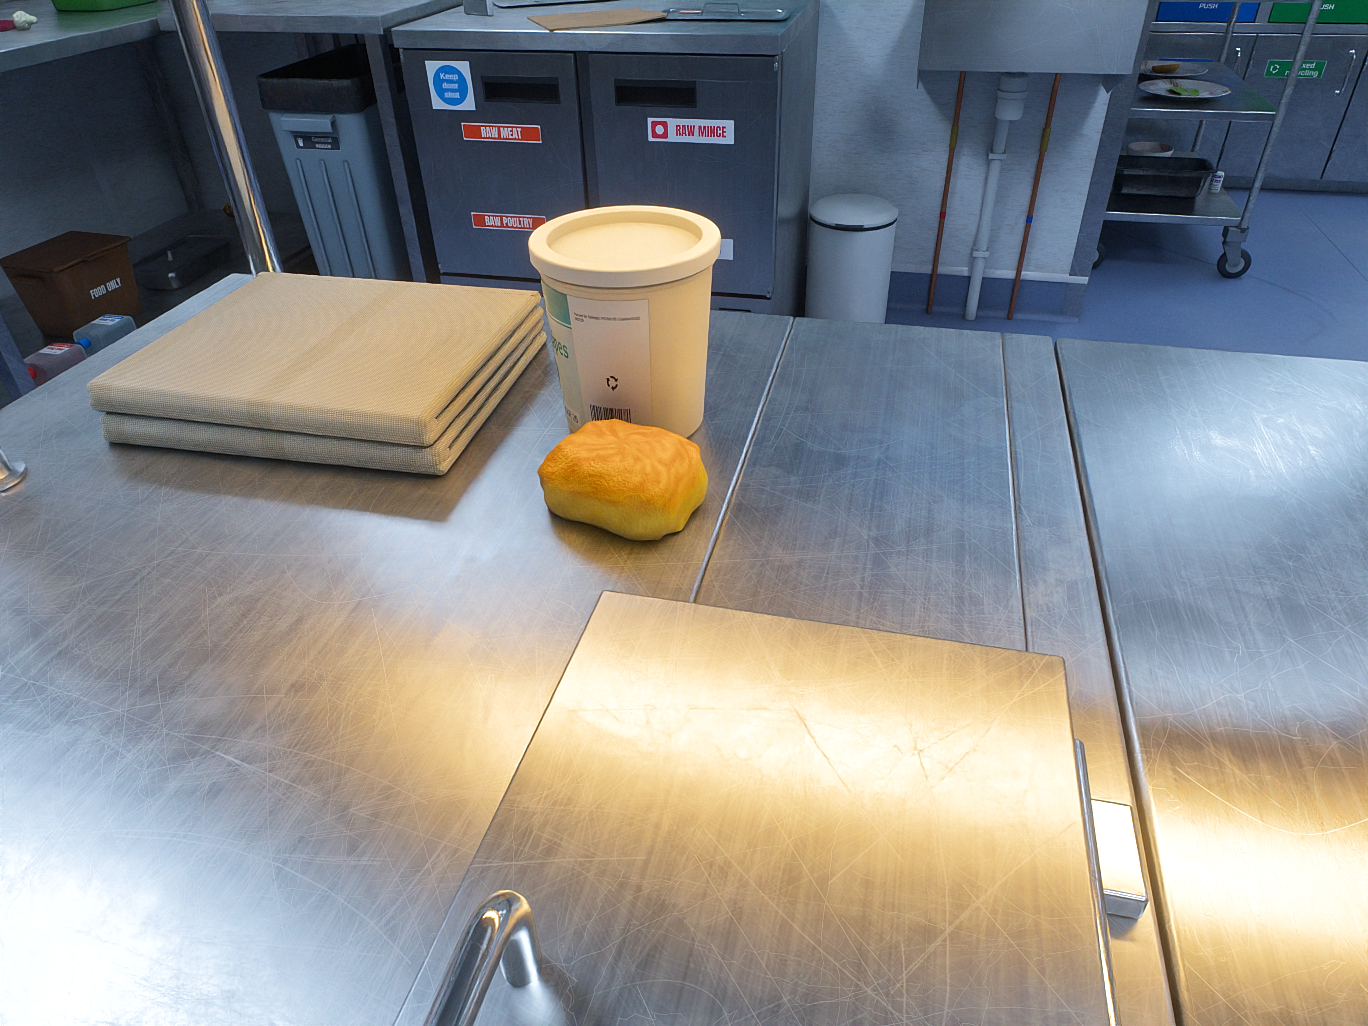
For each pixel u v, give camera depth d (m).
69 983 0.303
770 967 0.267
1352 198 3.722
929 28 2.155
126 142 3.028
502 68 2.109
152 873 0.335
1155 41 3.585
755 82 1.997
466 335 0.611
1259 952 0.302
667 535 0.494
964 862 0.293
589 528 0.500
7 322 2.505
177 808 0.358
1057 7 2.072
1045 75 2.475
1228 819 0.343
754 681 0.359
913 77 2.553
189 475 0.553
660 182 2.173
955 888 0.286
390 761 0.374
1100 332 2.761
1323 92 3.550
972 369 0.642
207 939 0.314
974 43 2.150
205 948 0.311
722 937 0.275
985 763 0.325
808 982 0.263
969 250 2.785
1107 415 0.586
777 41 1.930
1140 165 3.222
